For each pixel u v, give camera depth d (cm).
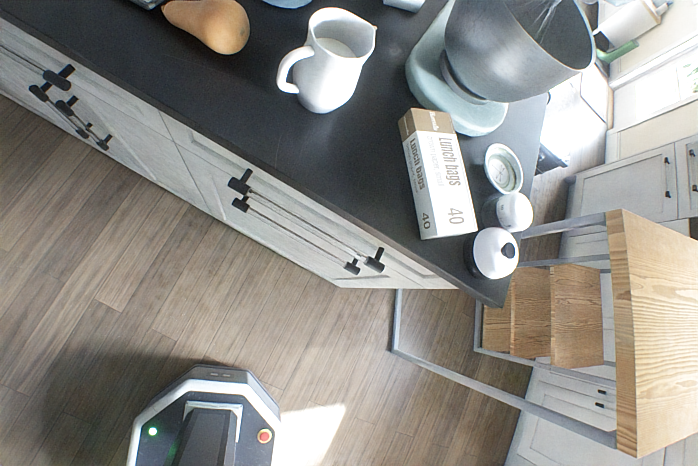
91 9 29.1
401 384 131.8
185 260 109.4
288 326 119.1
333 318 126.3
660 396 46.1
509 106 52.5
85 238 97.4
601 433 46.7
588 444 111.9
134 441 72.8
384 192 38.6
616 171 168.2
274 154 34.3
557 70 29.5
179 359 102.4
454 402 140.2
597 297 123.9
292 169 34.8
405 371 133.6
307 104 34.8
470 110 43.0
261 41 36.2
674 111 198.4
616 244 50.7
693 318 56.6
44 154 96.2
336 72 28.9
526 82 32.3
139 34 30.7
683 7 229.5
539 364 110.7
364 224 37.5
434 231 36.2
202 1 28.3
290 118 35.8
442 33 44.5
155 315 102.1
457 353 145.4
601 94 264.1
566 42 36.7
